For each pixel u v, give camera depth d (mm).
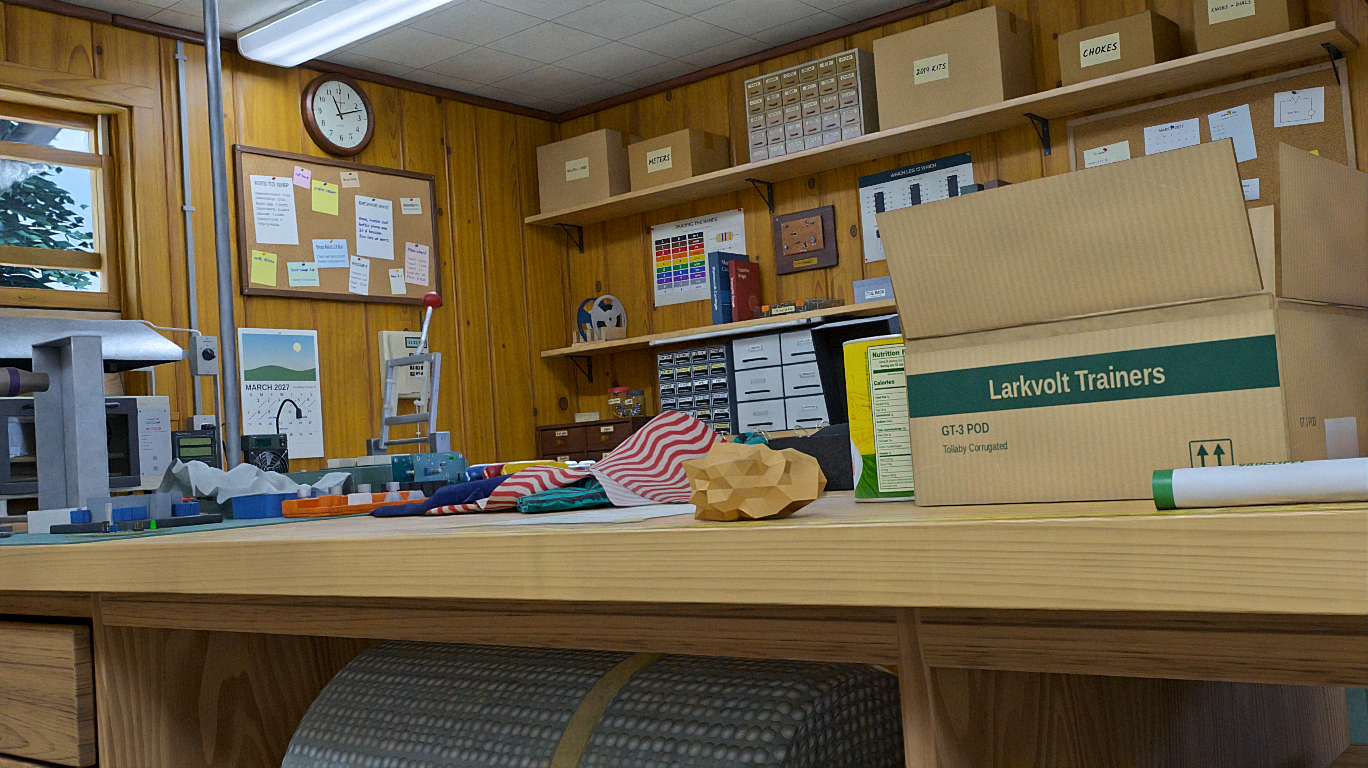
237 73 4017
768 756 821
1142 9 3670
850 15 4168
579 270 5039
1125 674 578
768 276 4480
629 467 1107
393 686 1083
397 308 4412
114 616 1136
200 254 3861
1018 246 662
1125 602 527
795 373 4214
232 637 1246
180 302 3800
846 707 879
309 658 1309
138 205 3706
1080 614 591
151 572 1001
